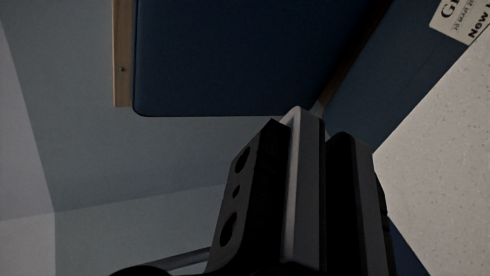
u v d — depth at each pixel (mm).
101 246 878
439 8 531
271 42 622
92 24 545
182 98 664
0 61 539
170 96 651
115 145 783
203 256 228
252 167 62
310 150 66
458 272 252
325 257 53
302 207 57
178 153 895
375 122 676
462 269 249
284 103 769
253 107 750
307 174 62
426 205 271
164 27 536
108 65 613
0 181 741
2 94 584
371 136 688
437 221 264
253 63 647
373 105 677
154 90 628
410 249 287
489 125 224
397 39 615
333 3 596
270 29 599
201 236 976
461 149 242
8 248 814
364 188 68
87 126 708
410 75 599
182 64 600
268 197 59
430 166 265
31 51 544
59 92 621
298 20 602
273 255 53
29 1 487
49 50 553
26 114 632
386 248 68
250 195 57
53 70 583
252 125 918
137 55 565
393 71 629
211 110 719
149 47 557
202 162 971
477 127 231
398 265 271
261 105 752
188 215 1007
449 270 258
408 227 288
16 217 858
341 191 69
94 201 927
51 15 512
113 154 805
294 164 63
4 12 488
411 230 286
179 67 604
